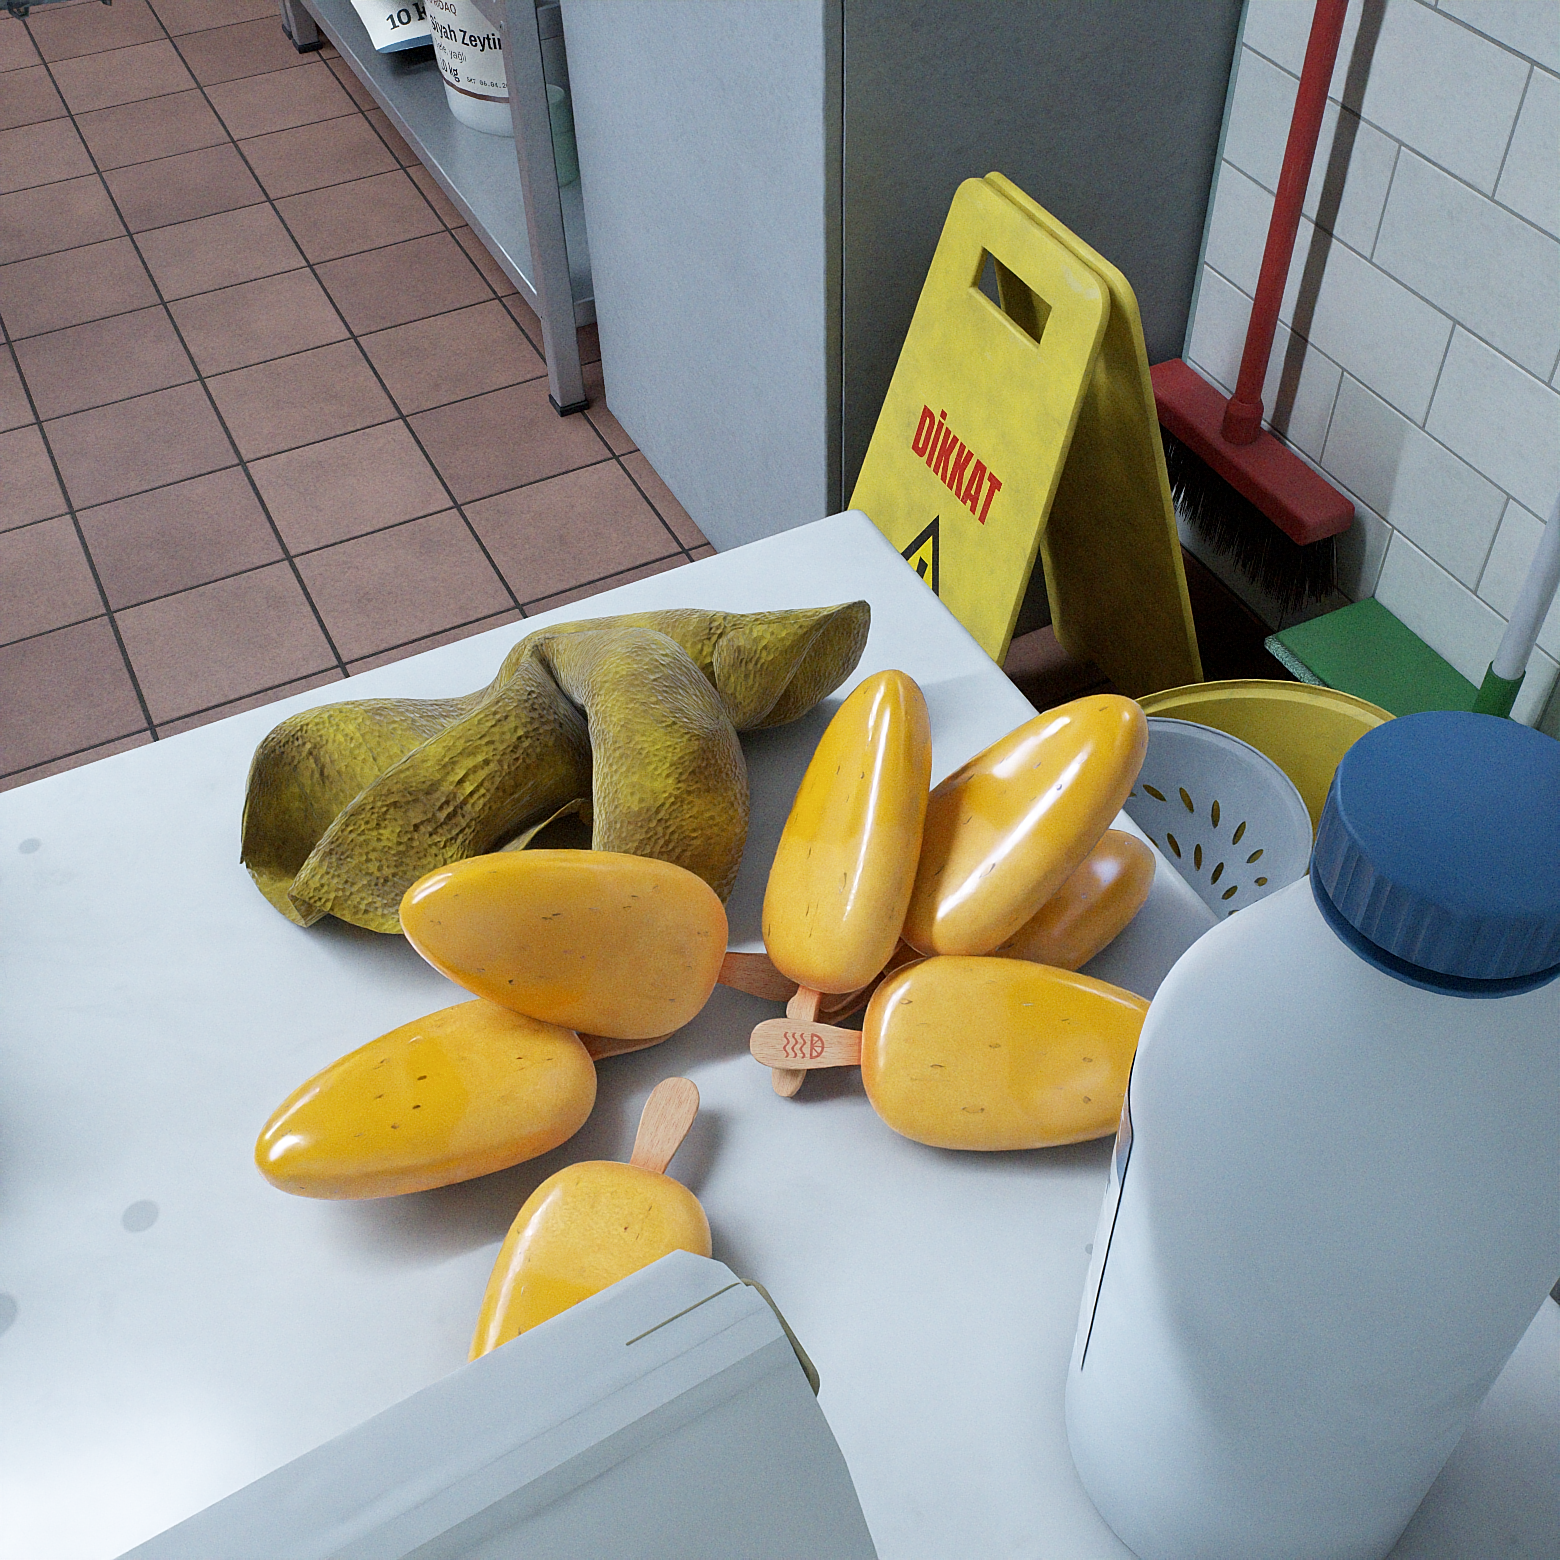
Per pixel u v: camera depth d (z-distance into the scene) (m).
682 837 0.535
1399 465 1.504
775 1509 0.260
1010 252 1.345
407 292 2.422
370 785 0.556
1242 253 1.597
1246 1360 0.335
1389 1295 0.303
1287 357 1.590
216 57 2.930
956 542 1.461
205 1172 0.506
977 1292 0.475
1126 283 1.270
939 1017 0.495
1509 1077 0.288
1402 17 1.334
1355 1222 0.298
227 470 2.151
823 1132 0.510
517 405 2.233
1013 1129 0.489
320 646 1.927
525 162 1.972
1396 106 1.369
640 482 2.118
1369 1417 0.337
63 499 2.118
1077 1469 0.435
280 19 3.026
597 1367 0.271
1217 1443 0.363
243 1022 0.542
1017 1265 0.480
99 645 1.936
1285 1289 0.313
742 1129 0.511
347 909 0.536
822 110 1.374
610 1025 0.512
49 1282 0.484
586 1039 0.523
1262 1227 0.307
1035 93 1.452
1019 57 1.422
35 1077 0.530
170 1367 0.466
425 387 2.265
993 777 0.516
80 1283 0.483
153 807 0.605
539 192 1.999
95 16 3.045
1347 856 0.274
